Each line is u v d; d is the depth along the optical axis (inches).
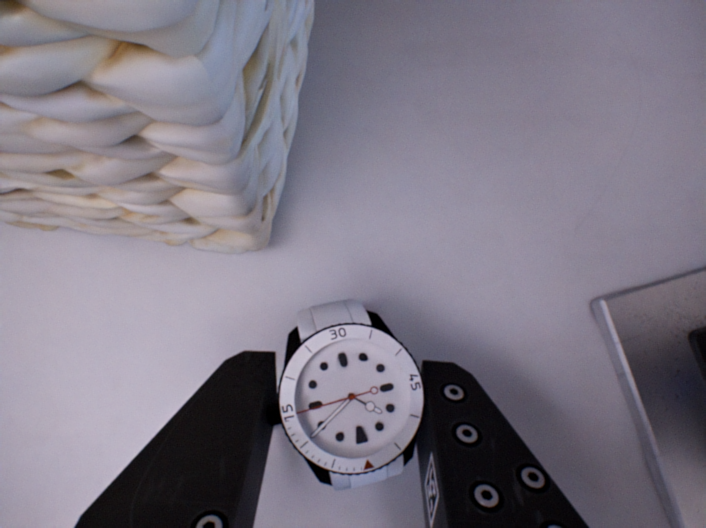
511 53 9.10
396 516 7.30
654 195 8.76
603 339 8.13
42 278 7.56
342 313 5.78
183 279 7.74
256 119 4.36
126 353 7.45
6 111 3.62
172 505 4.10
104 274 7.66
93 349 7.42
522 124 8.81
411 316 7.93
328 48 8.79
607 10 9.49
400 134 8.57
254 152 5.41
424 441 5.41
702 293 8.04
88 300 7.56
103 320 7.51
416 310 7.96
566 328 8.11
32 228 7.70
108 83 2.97
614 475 7.69
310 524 7.18
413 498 7.38
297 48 6.99
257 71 4.18
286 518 7.17
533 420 7.76
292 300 7.82
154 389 7.38
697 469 7.45
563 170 8.70
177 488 4.24
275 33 4.28
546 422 7.77
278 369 7.59
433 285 8.07
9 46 2.71
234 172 4.47
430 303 8.00
